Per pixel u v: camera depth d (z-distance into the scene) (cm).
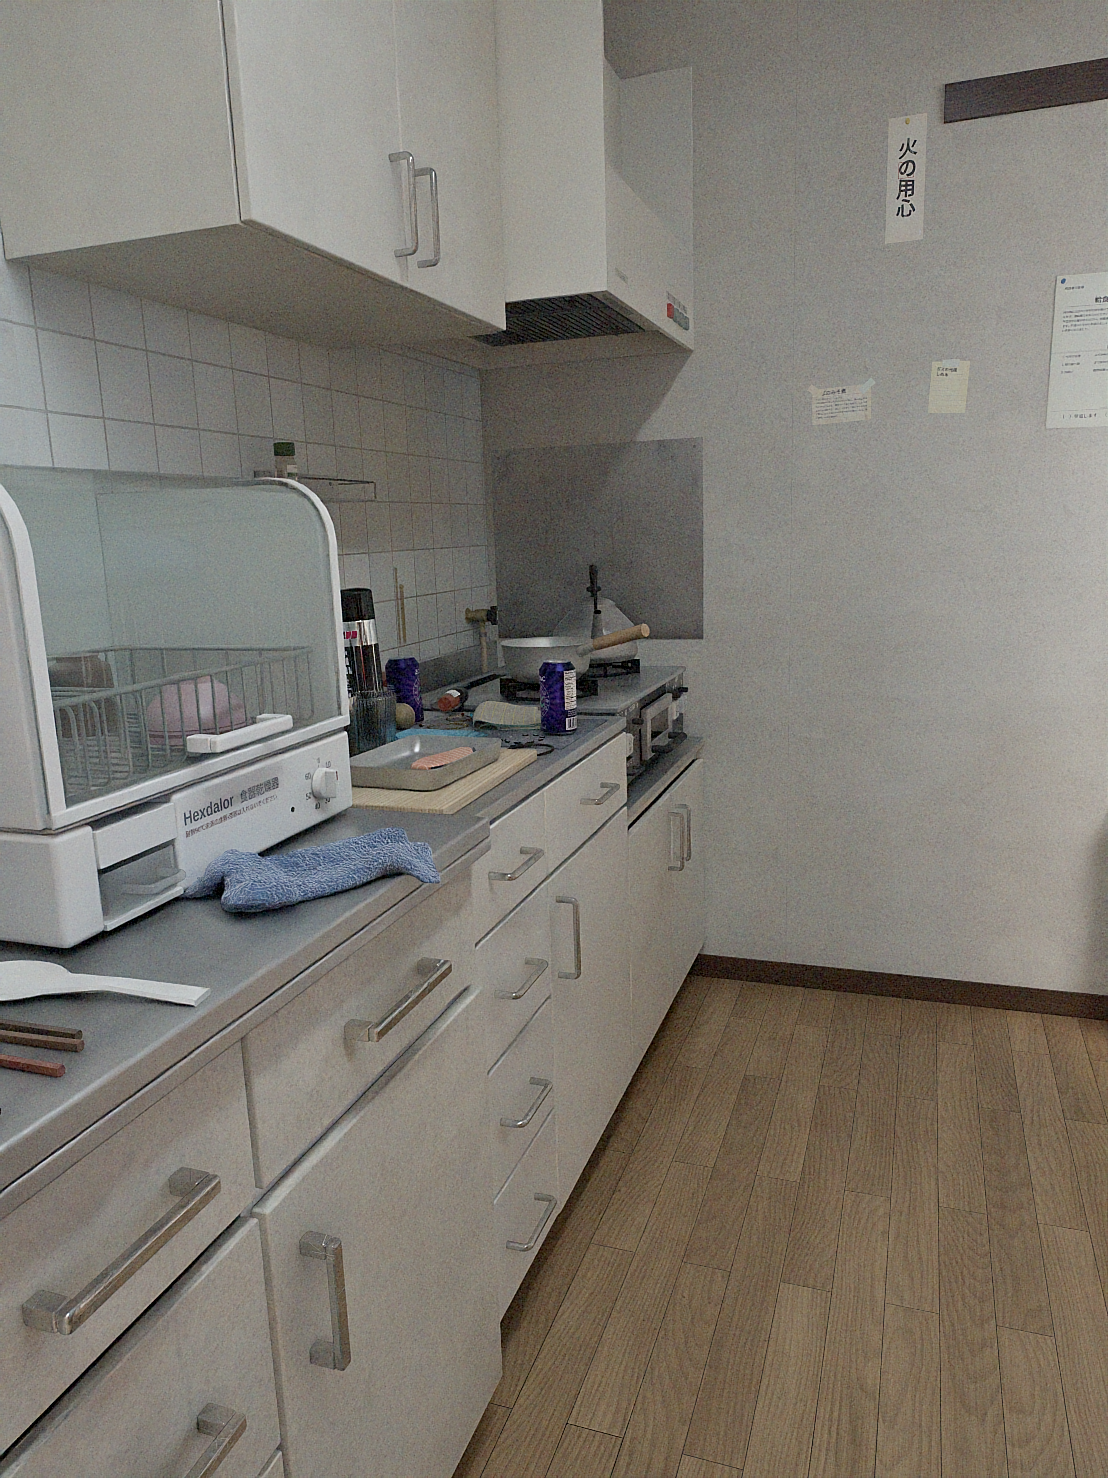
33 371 130.8
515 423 258.3
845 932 256.3
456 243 162.7
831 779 250.0
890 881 250.2
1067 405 218.0
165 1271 72.4
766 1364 145.2
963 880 244.5
